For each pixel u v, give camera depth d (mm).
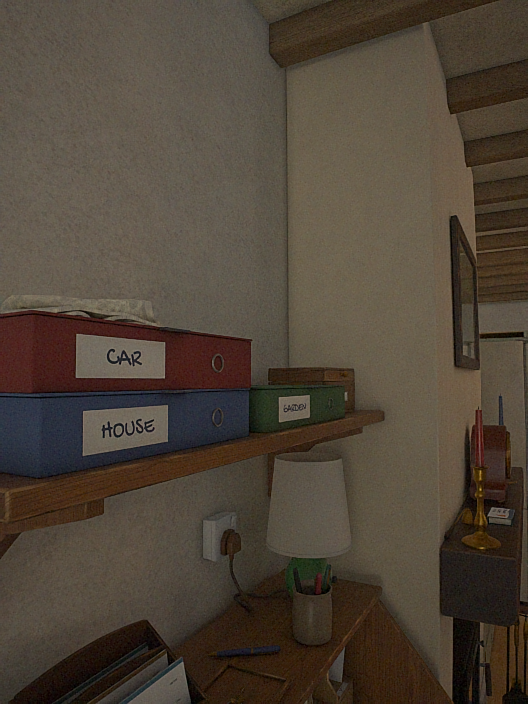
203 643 926
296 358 1412
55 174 734
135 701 610
